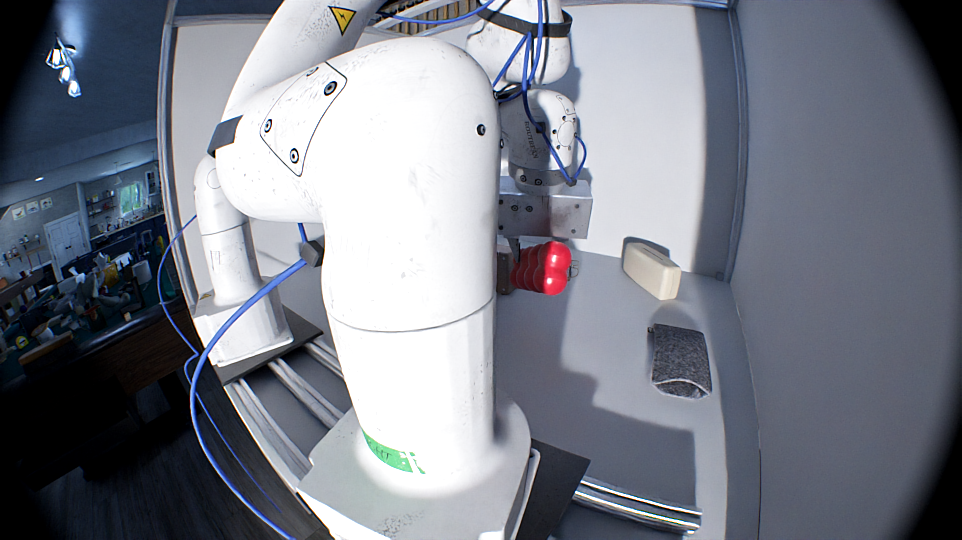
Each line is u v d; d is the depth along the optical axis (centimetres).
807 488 10.3
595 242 81.8
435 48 9.0
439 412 13.2
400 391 12.4
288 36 13.8
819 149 17.2
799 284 22.8
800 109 20.2
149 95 162.2
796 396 17.9
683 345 37.6
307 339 42.2
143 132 224.2
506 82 34.1
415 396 12.6
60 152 118.5
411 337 11.5
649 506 18.8
